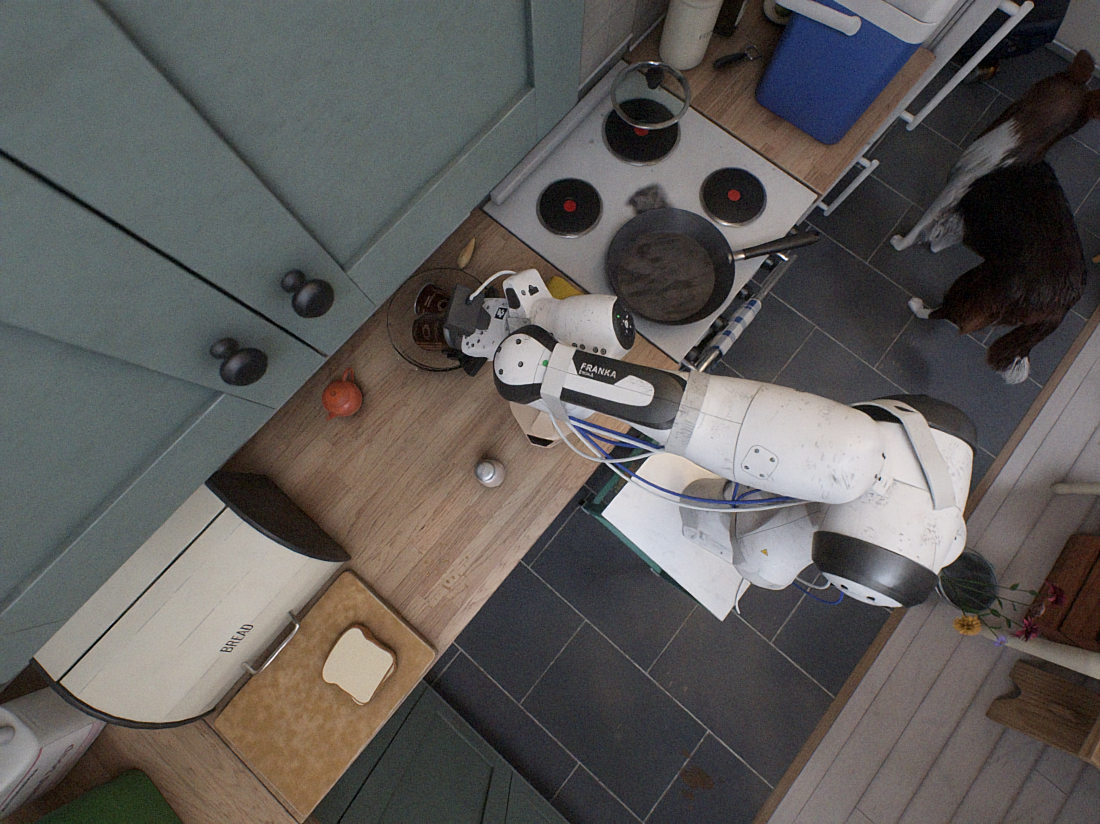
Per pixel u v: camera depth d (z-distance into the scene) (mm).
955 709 1670
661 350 995
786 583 714
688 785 1627
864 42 870
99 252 234
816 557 449
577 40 431
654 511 1095
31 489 301
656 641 1719
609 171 1073
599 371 482
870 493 423
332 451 947
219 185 259
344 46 271
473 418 959
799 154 1076
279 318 365
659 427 453
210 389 367
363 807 974
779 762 1641
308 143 294
